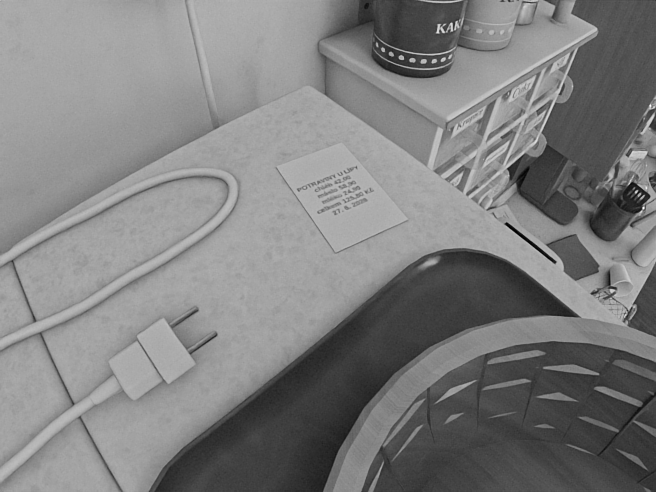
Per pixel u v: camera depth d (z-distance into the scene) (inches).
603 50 26.17
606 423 6.71
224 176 11.54
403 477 6.30
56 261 10.06
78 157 13.38
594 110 29.39
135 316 9.26
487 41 17.09
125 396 8.17
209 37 13.98
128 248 10.36
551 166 52.58
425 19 13.87
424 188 11.71
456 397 6.43
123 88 13.00
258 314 9.39
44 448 7.35
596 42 26.26
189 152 12.43
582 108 30.15
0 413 7.67
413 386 5.37
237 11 14.01
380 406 5.22
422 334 9.00
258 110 13.64
